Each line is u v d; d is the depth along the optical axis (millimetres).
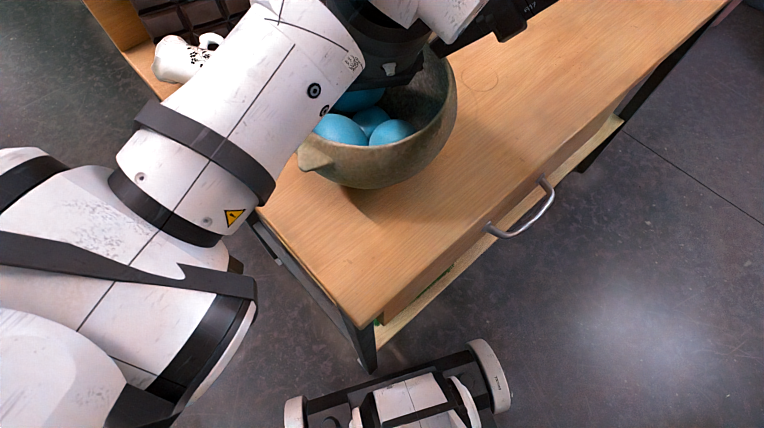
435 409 544
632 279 1347
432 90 478
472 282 1342
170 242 195
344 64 210
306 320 1286
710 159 1559
